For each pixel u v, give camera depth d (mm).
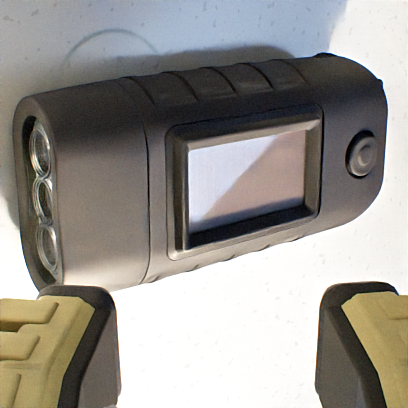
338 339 119
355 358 113
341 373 118
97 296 129
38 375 107
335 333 121
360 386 107
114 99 188
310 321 293
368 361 112
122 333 241
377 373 109
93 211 186
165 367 256
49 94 186
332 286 131
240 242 217
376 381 107
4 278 212
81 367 111
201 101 199
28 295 218
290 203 222
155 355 252
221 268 258
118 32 212
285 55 250
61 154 179
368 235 299
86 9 205
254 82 211
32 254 205
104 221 188
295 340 291
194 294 255
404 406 99
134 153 187
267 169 214
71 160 180
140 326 245
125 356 245
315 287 289
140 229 194
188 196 199
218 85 205
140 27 216
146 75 204
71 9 202
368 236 299
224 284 261
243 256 263
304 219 224
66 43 204
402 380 104
